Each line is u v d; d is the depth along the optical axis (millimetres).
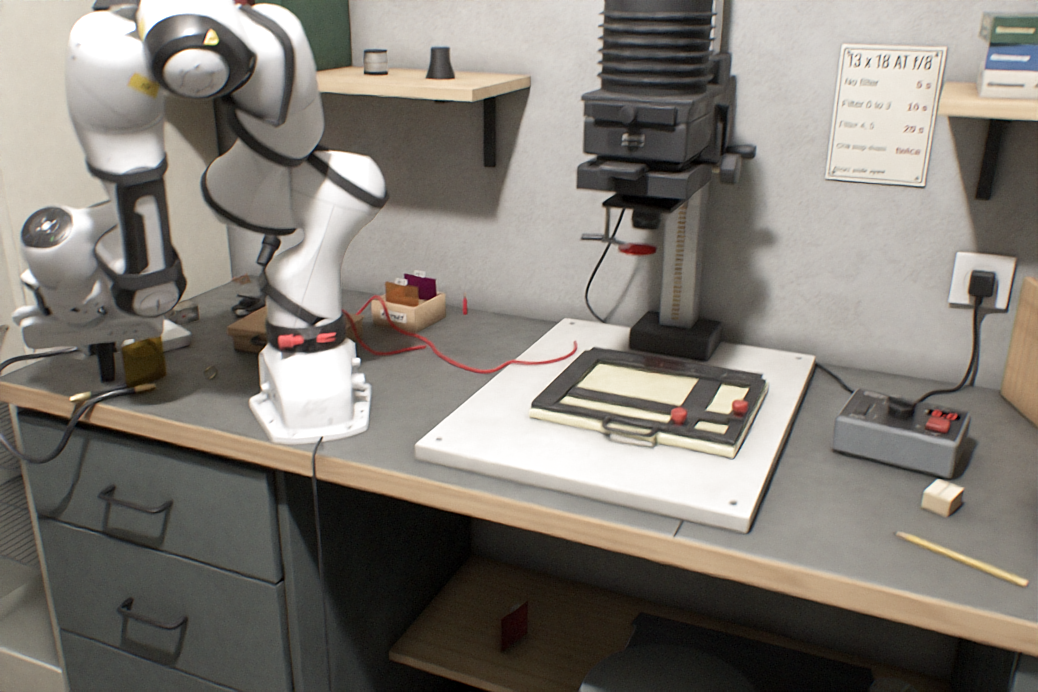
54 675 1974
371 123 1897
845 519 1201
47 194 1672
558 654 1835
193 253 2023
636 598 2000
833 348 1668
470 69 1774
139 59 1118
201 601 1585
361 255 2010
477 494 1258
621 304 1804
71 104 1157
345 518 1621
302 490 1490
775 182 1616
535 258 1846
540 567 2086
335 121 1929
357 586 1694
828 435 1417
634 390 1464
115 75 1111
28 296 1668
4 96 1570
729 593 1914
